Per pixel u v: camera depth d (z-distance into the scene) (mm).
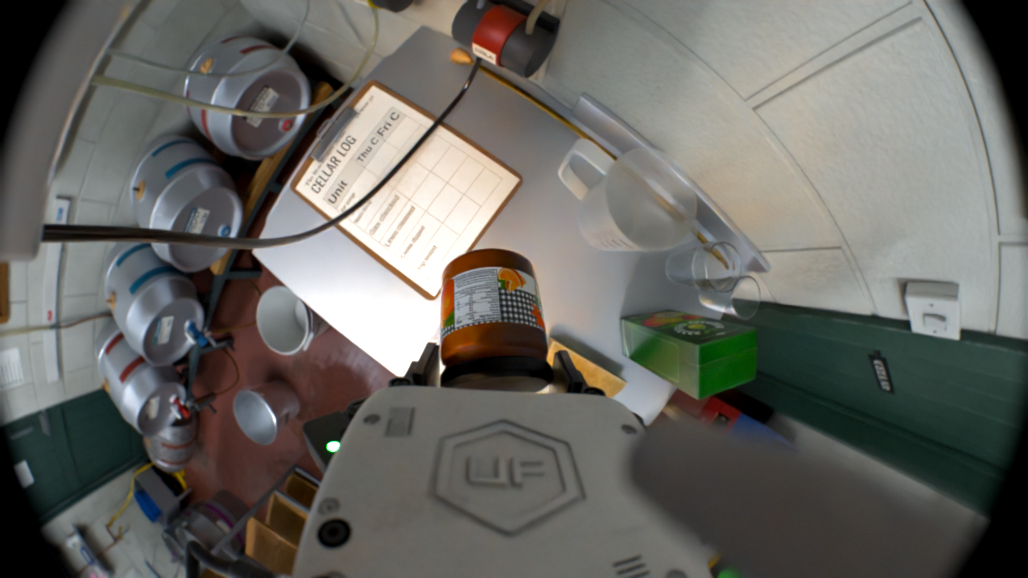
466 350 157
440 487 63
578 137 445
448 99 428
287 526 1077
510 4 278
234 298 1253
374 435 79
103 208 467
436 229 434
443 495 61
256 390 1074
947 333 116
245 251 1247
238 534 1084
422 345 445
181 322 791
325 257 427
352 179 420
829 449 819
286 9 535
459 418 91
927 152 79
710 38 188
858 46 83
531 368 153
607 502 62
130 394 576
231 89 551
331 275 430
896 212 148
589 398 108
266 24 711
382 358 442
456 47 423
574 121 443
